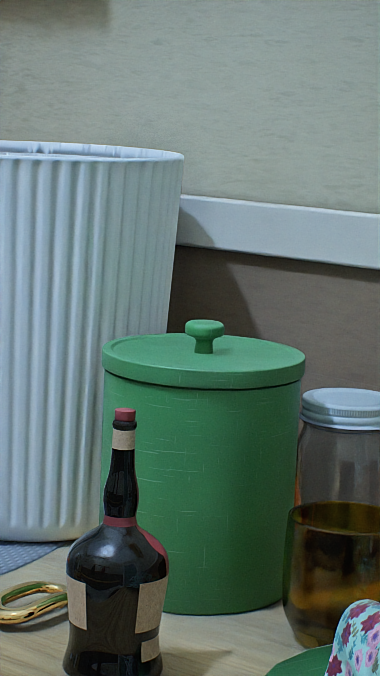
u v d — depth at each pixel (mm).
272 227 1268
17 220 1120
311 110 1244
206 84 1301
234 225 1290
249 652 988
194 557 1040
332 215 1234
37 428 1153
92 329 1149
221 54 1289
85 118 1381
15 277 1129
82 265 1133
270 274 1285
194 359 1059
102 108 1369
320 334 1263
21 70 1419
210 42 1294
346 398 1149
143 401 1035
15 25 1417
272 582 1071
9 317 1134
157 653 935
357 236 1222
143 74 1338
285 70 1254
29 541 1184
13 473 1162
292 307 1276
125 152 1309
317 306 1262
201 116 1308
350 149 1227
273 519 1061
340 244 1232
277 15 1253
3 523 1170
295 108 1253
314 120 1244
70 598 926
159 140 1336
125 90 1351
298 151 1256
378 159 1214
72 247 1130
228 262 1308
